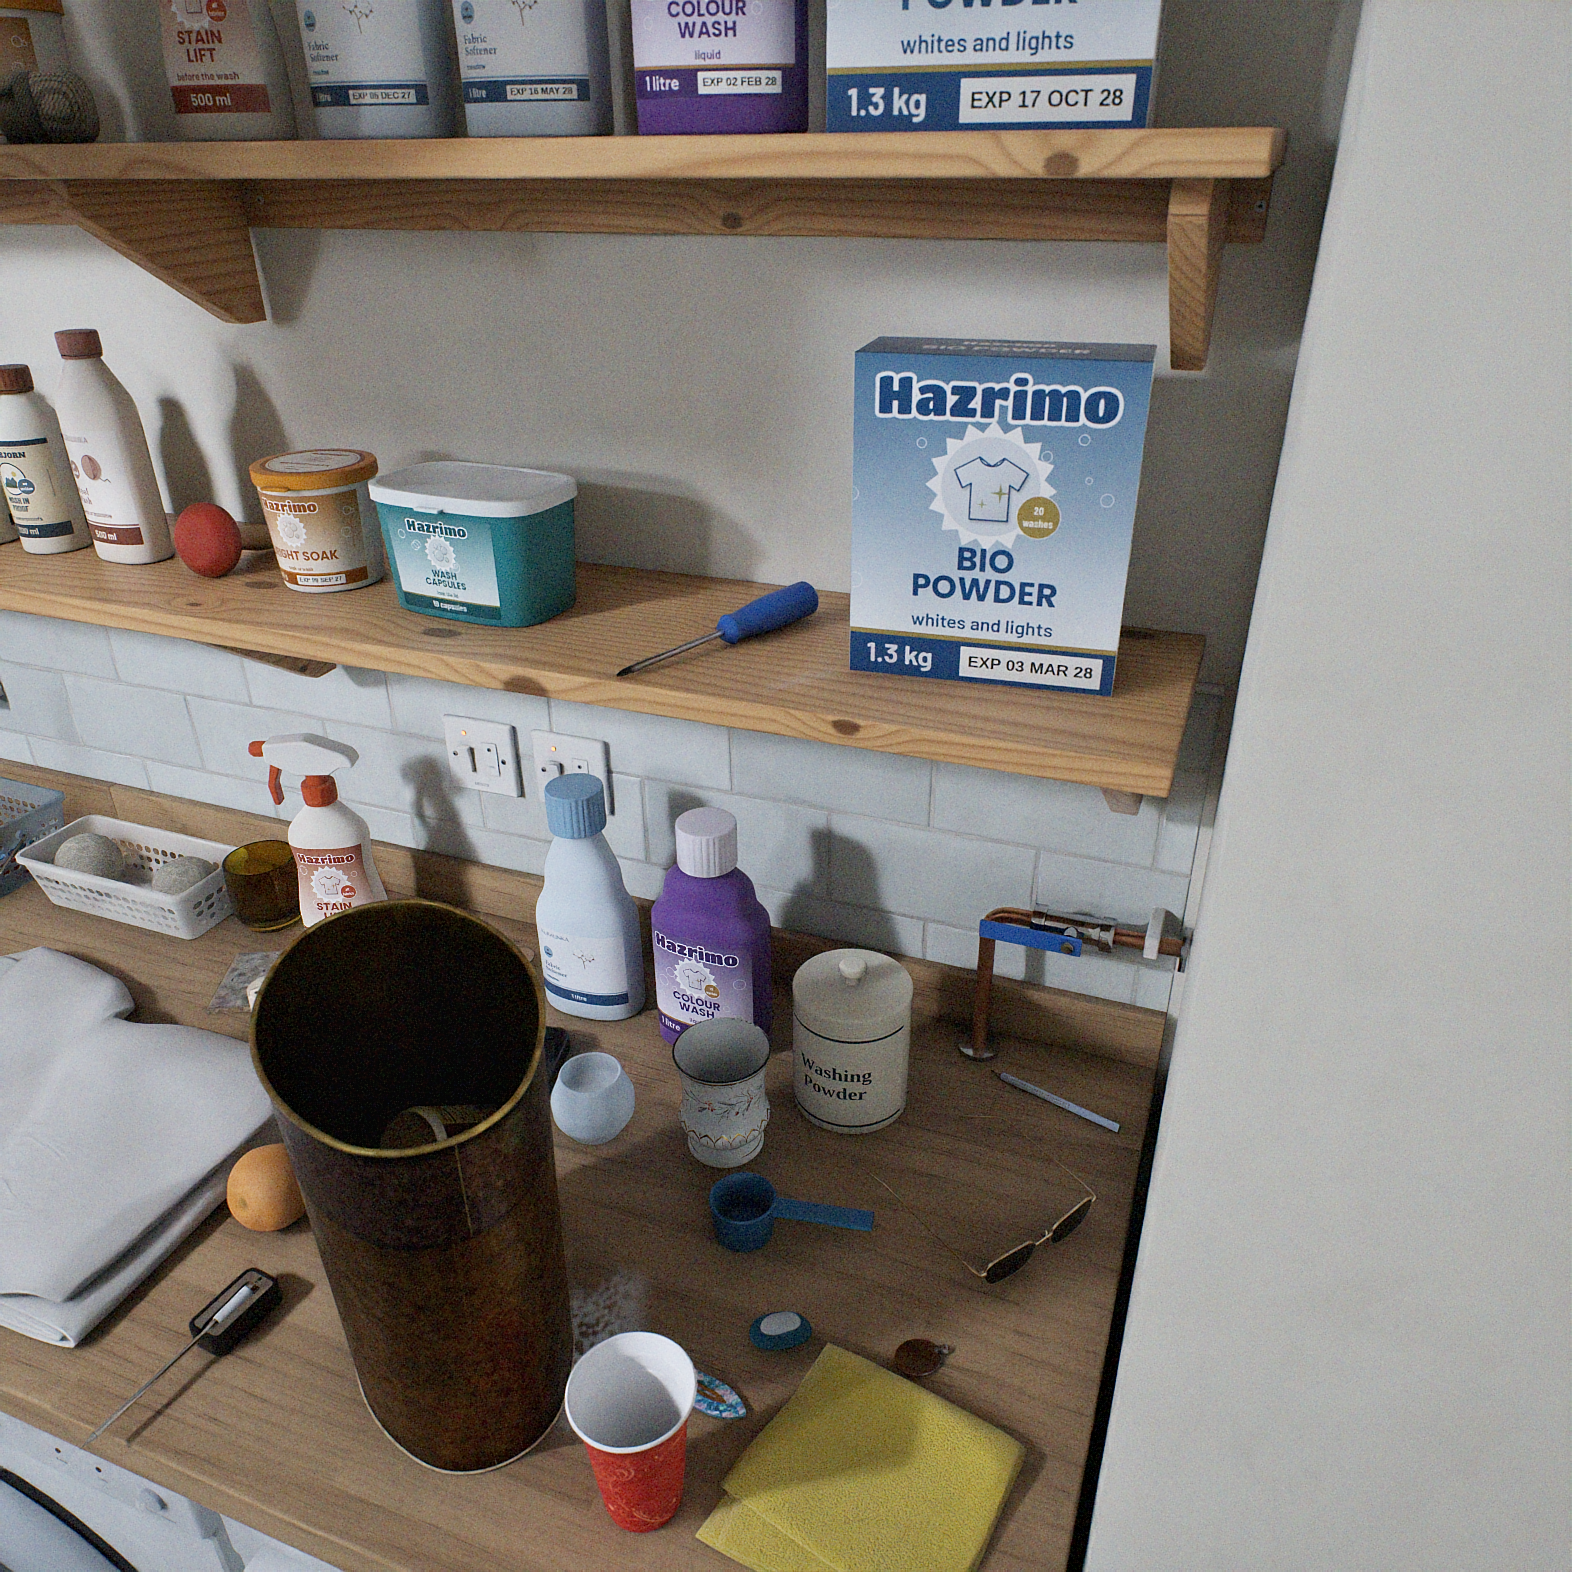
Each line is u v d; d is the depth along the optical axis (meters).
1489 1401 0.421
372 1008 0.883
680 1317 0.906
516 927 1.360
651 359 1.026
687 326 1.002
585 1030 1.200
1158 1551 0.521
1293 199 0.807
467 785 1.315
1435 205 0.276
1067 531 0.803
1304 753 0.344
